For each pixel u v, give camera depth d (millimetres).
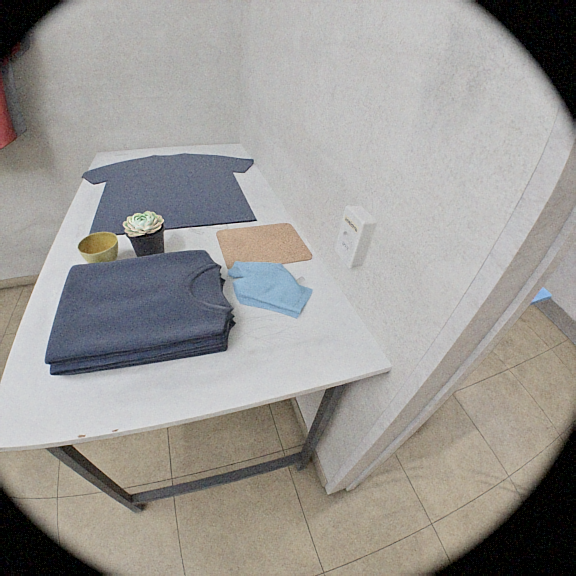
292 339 624
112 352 513
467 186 372
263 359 583
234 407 506
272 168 1154
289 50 833
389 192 527
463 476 1097
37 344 568
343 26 561
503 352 1603
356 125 589
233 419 1263
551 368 1514
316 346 614
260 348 602
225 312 601
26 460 1031
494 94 307
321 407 782
